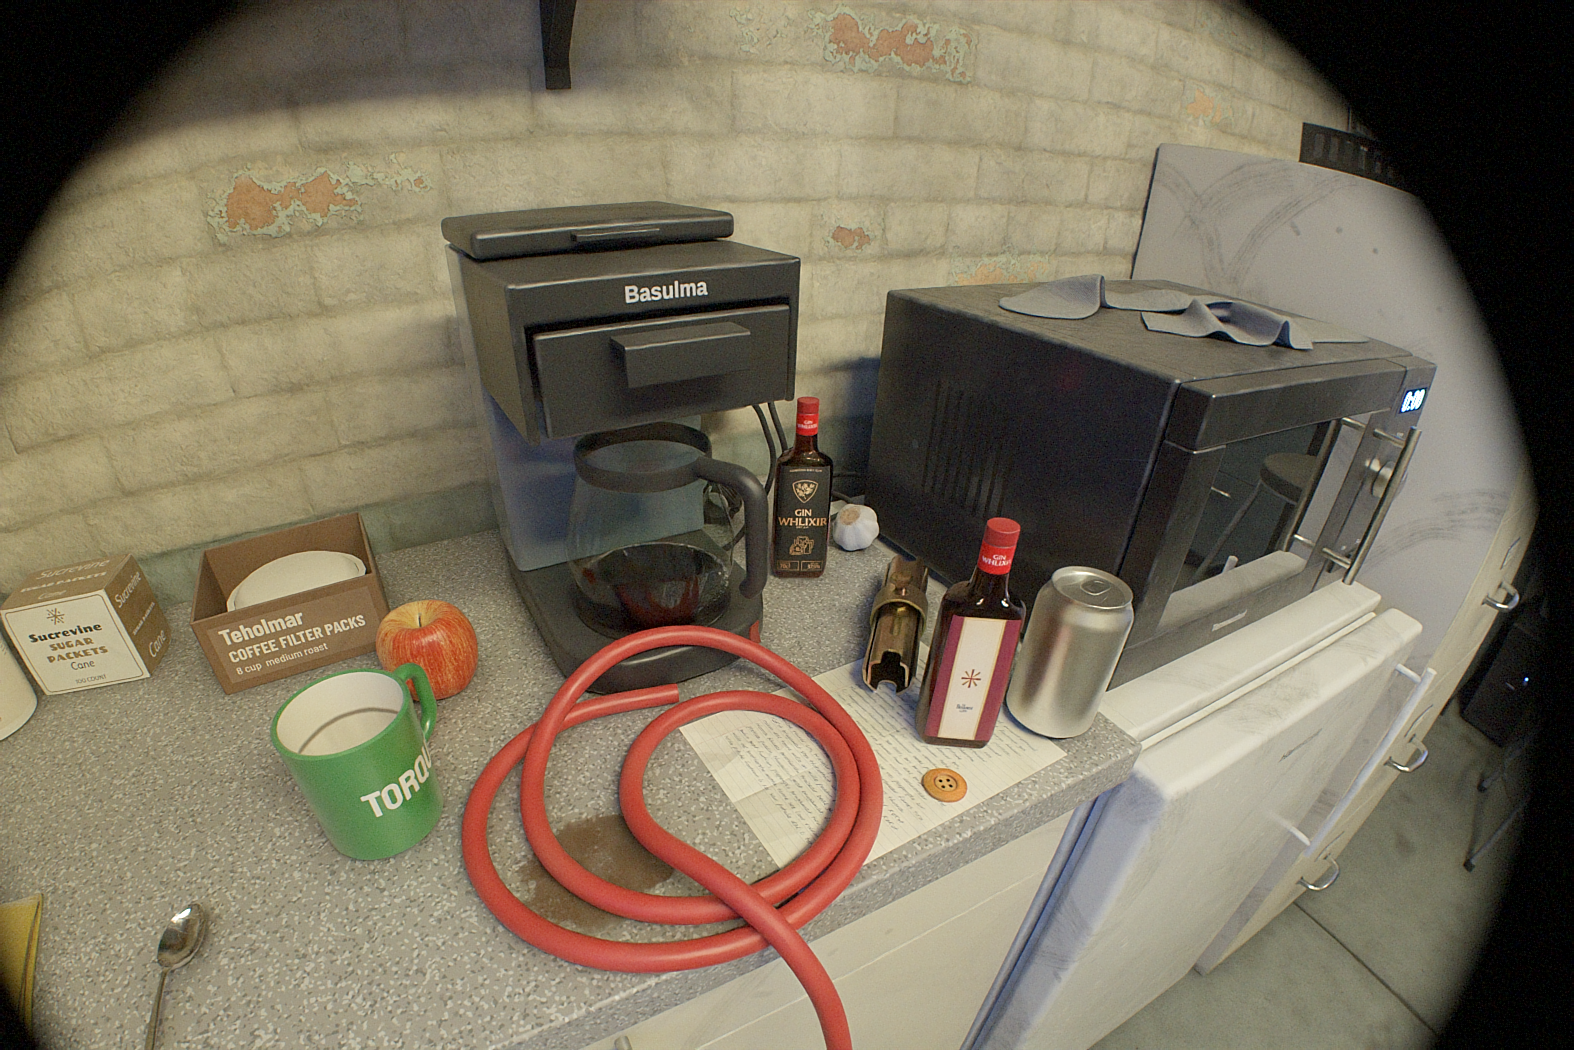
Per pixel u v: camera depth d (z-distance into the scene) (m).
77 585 0.529
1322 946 1.281
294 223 0.568
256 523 0.686
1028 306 0.666
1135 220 0.993
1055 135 0.856
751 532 0.504
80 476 0.583
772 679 0.582
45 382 0.529
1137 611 0.569
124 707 0.546
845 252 0.824
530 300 0.378
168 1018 0.339
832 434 0.959
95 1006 0.337
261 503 0.679
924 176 0.811
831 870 0.414
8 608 0.502
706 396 0.453
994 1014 0.880
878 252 0.842
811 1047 0.623
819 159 0.746
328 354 0.638
